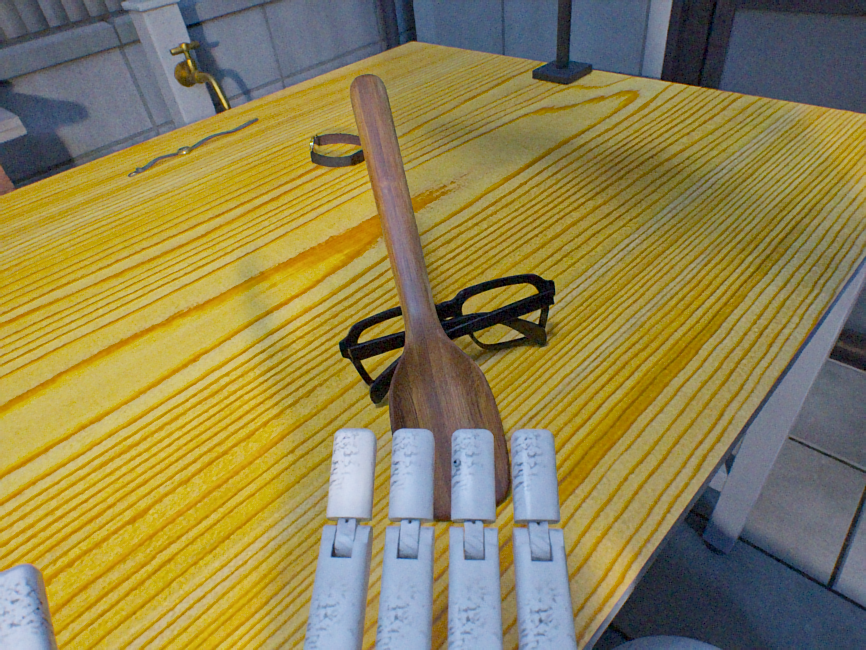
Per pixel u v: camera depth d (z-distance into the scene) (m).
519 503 0.174
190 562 0.283
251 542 0.288
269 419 0.351
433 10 1.619
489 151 0.616
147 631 0.259
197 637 0.255
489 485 0.177
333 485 0.179
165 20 1.142
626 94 0.700
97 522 0.307
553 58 1.448
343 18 1.693
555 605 0.156
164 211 0.589
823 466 1.169
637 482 0.291
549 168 0.570
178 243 0.534
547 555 0.168
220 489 0.315
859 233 0.432
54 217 0.607
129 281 0.492
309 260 0.486
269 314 0.434
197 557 0.285
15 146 1.215
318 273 0.470
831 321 0.669
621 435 0.314
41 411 0.379
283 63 1.605
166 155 0.693
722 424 0.312
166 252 0.523
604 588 0.252
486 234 0.488
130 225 0.573
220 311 0.444
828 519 1.083
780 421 0.795
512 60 0.854
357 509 0.175
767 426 0.816
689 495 0.282
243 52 1.507
